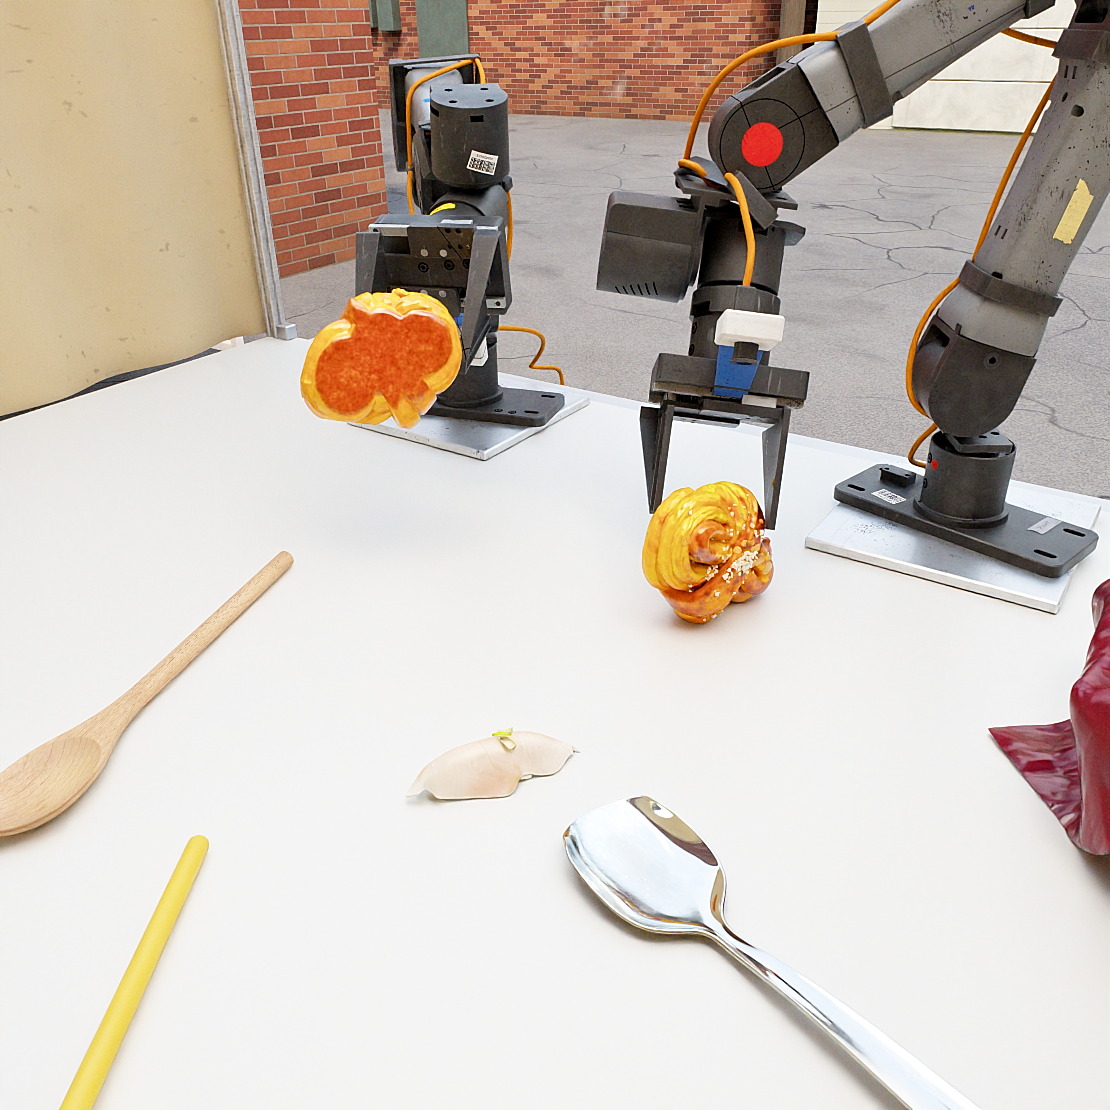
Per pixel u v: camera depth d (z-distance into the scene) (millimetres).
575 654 631
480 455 908
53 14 973
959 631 647
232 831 497
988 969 418
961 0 574
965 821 495
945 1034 392
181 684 609
